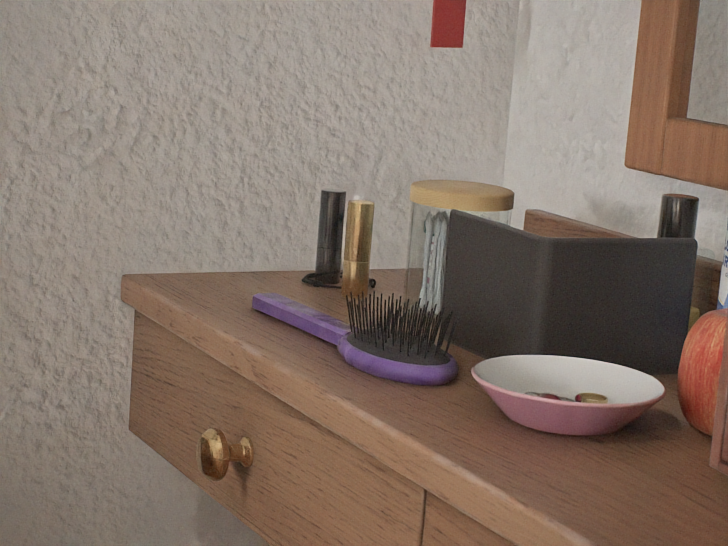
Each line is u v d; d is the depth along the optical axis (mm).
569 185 1359
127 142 1274
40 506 1300
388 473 884
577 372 943
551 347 994
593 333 1005
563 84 1364
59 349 1281
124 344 1307
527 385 932
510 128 1436
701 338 887
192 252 1319
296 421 985
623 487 790
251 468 1045
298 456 983
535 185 1404
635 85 1240
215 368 1094
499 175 1445
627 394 916
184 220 1310
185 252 1316
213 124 1306
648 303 1018
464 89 1410
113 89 1260
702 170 1174
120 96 1264
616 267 1003
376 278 1288
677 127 1198
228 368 1075
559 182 1372
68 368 1288
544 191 1392
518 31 1422
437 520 839
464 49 1403
